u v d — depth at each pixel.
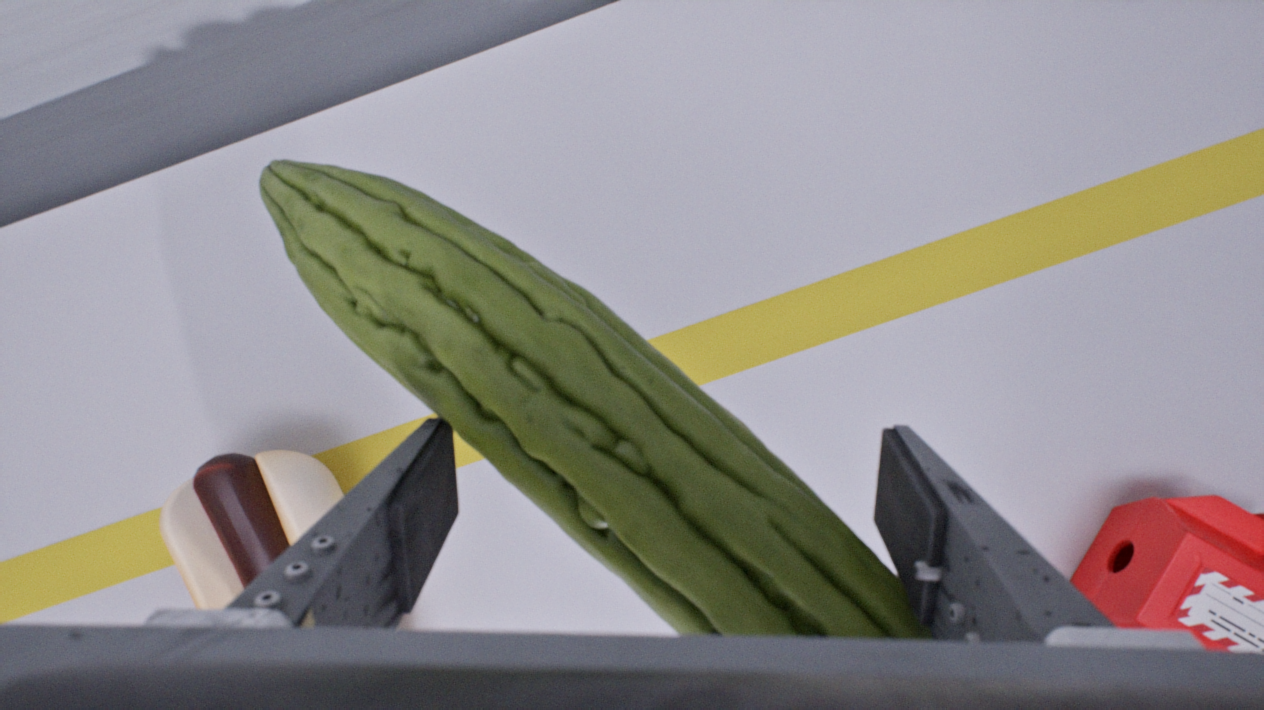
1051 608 0.098
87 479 0.343
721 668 0.066
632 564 0.138
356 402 0.338
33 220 0.345
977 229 0.326
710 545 0.133
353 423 0.338
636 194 0.332
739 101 0.330
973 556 0.112
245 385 0.340
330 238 0.156
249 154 0.340
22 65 0.330
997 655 0.068
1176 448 0.322
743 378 0.330
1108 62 0.323
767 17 0.330
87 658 0.067
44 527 0.344
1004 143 0.325
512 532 0.335
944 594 0.124
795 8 0.329
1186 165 0.322
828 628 0.130
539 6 0.432
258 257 0.340
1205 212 0.321
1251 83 0.321
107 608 0.343
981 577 0.110
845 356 0.328
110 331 0.343
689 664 0.067
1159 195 0.322
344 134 0.338
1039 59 0.325
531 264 0.157
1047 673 0.066
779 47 0.329
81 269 0.344
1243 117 0.321
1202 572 0.276
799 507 0.136
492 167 0.335
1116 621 0.286
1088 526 0.324
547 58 0.334
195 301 0.341
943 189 0.326
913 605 0.132
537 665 0.066
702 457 0.139
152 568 0.342
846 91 0.328
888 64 0.327
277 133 0.340
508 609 0.335
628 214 0.332
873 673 0.066
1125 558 0.321
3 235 0.345
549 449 0.137
